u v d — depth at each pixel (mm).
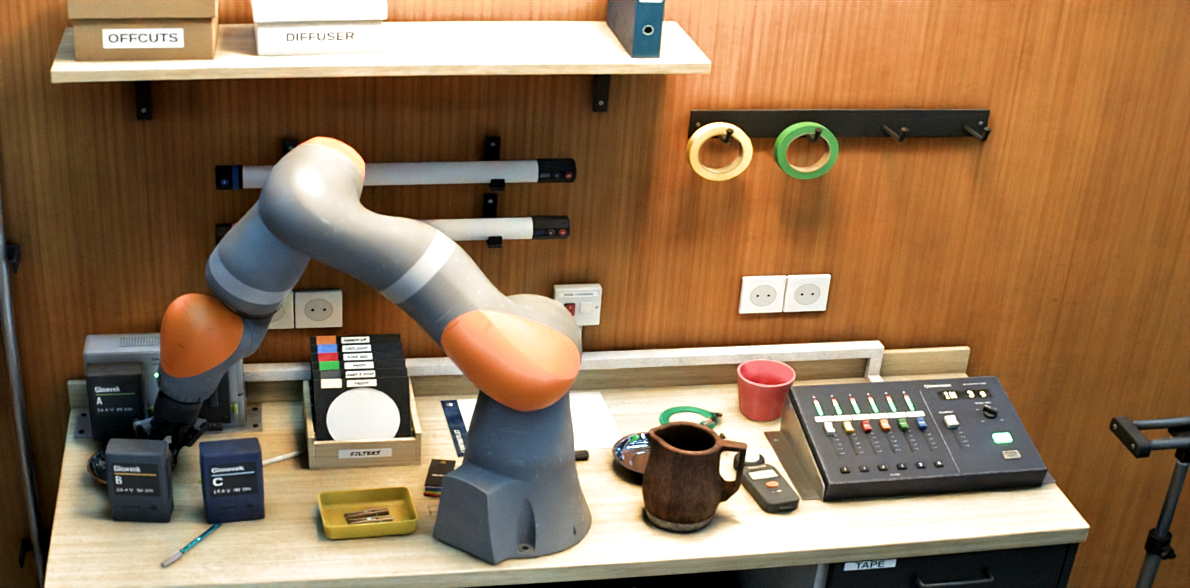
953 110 3012
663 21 2825
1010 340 3324
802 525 2763
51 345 2936
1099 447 3517
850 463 2848
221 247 2518
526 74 2576
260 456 2625
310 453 2820
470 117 2868
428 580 2587
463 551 2641
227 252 2504
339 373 2867
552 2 2789
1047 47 3004
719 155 2993
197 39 2486
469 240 2987
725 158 2999
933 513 2816
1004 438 2930
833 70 2949
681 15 2844
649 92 2906
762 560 2692
